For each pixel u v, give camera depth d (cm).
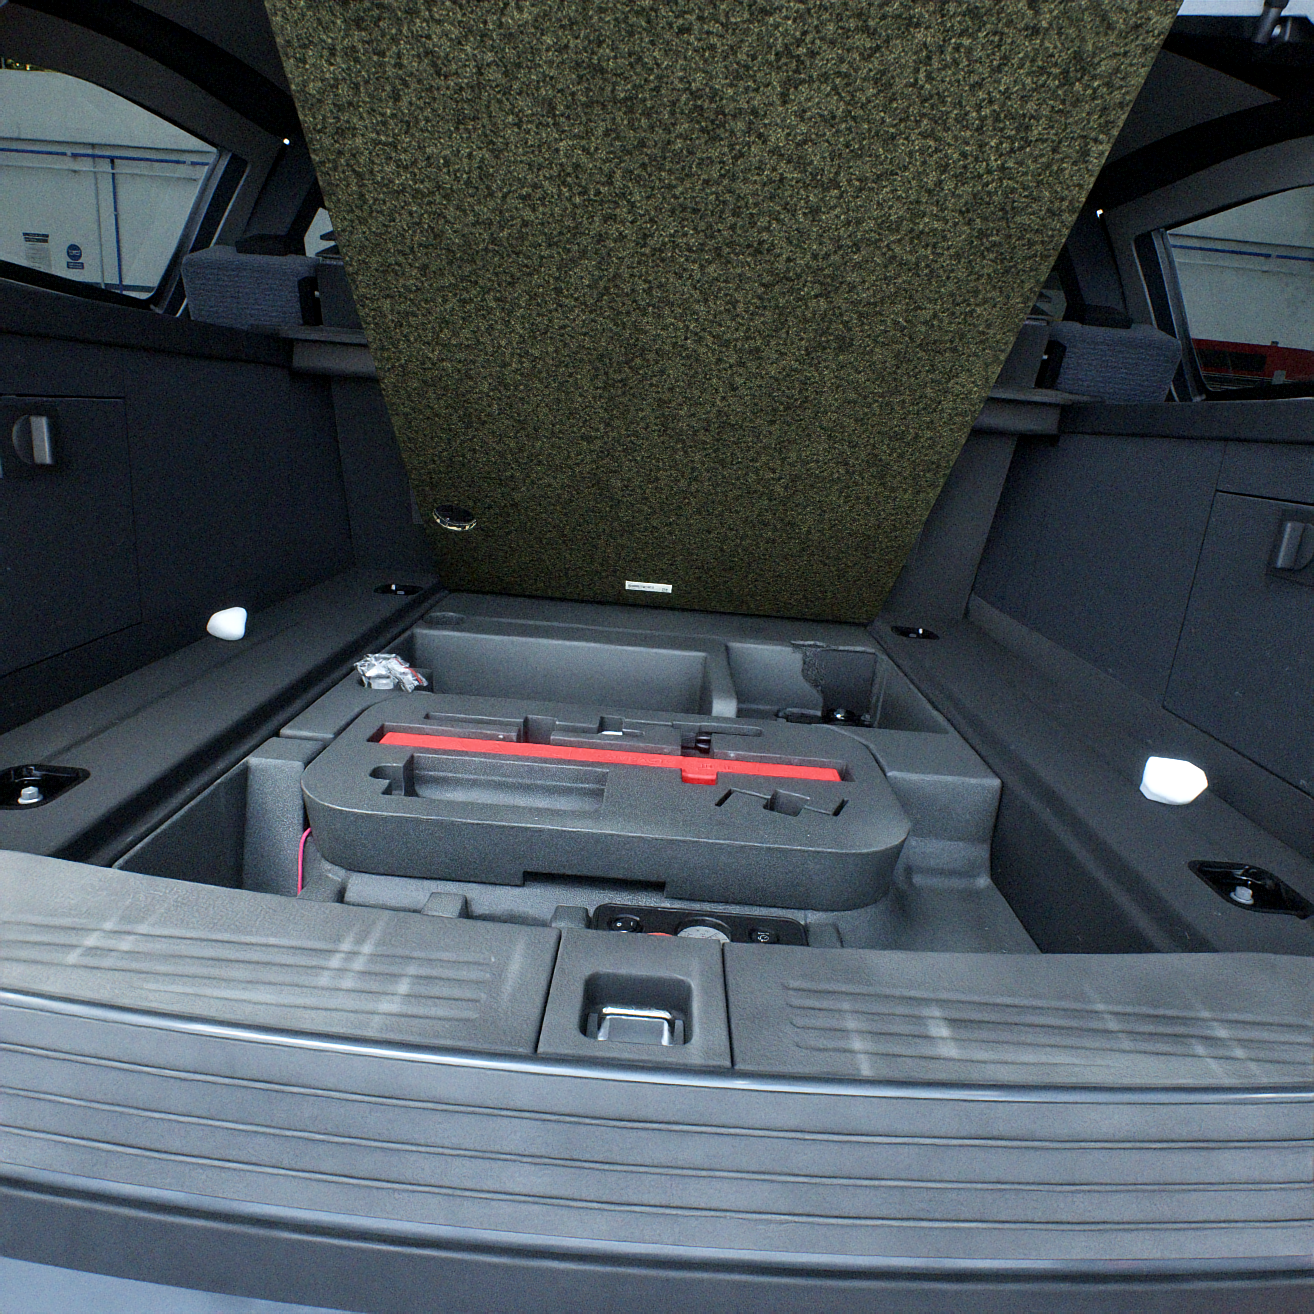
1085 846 68.1
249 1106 35.0
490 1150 34.5
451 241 85.1
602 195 79.8
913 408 99.8
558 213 81.7
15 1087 35.4
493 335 94.9
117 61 92.3
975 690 102.2
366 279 89.6
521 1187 34.4
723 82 70.5
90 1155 34.9
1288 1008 44.3
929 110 71.2
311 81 72.5
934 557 137.0
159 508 86.0
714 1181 34.5
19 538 67.2
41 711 71.5
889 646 128.1
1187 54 83.7
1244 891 59.8
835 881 66.3
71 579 73.7
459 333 94.9
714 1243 34.3
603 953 44.1
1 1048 35.7
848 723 123.7
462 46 69.4
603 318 91.9
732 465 110.4
